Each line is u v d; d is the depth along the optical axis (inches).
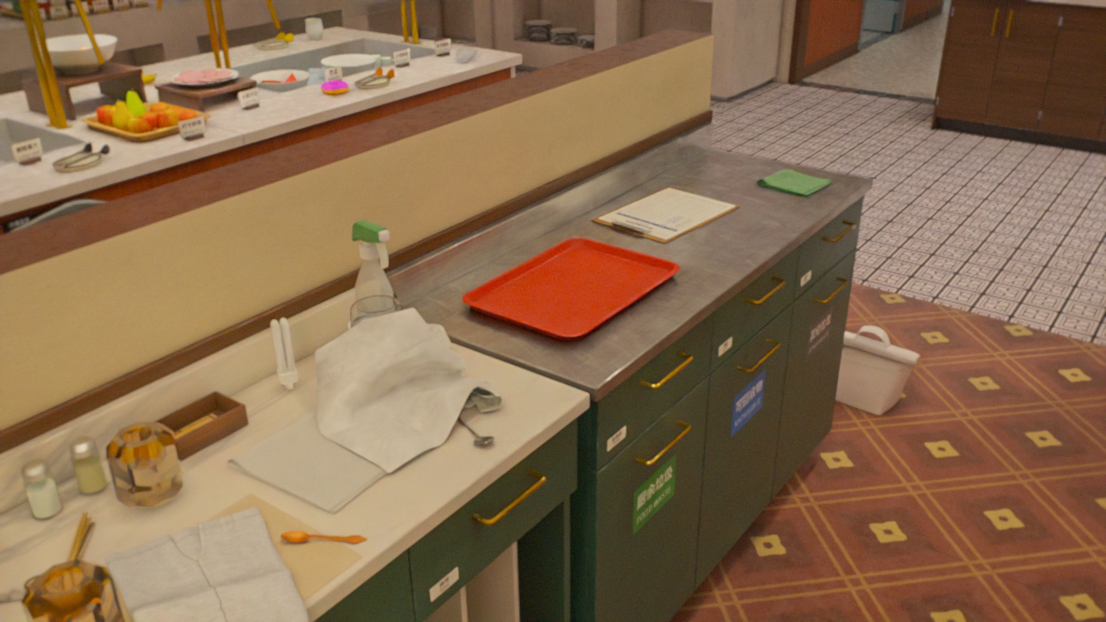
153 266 59.35
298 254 68.55
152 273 59.42
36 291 53.78
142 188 116.97
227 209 62.67
